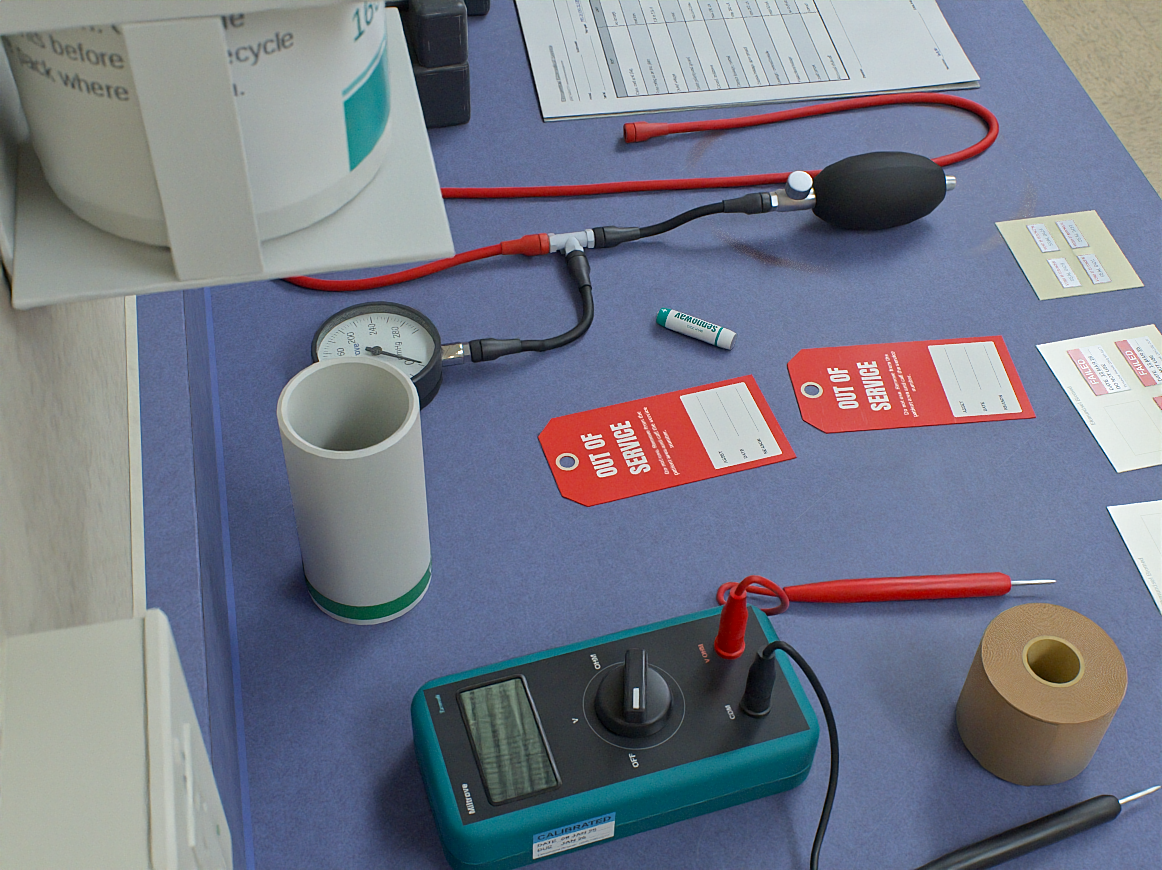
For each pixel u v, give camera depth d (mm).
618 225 899
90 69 387
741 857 640
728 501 765
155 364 678
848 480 776
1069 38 2614
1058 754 646
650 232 884
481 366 821
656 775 623
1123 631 720
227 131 389
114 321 654
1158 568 744
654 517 757
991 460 787
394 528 668
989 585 723
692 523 755
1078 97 993
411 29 925
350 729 675
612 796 618
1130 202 925
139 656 371
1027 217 913
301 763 663
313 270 428
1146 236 905
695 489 769
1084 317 858
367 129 435
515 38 1020
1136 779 669
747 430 795
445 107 941
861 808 656
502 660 700
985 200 923
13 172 446
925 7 1051
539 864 635
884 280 874
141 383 670
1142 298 870
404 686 690
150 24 363
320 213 436
